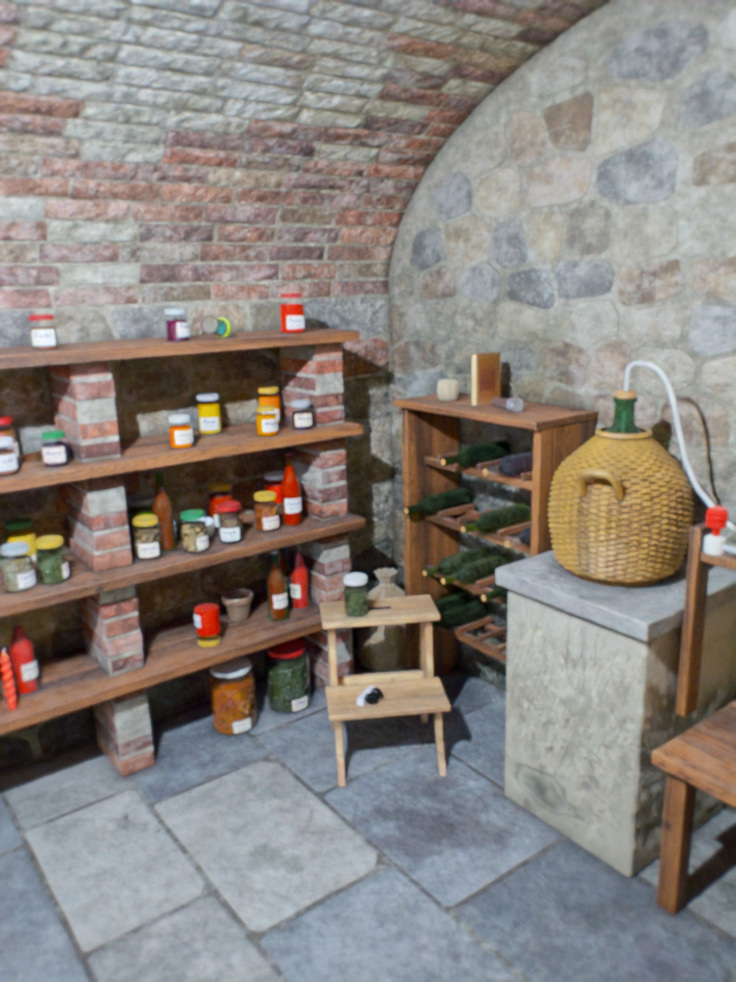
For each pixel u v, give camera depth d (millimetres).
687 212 2221
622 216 2386
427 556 3144
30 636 2704
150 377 2782
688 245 2236
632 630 1986
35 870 2281
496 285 2834
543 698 2326
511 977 1889
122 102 2193
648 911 2074
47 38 1908
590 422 2565
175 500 2928
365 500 3471
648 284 2353
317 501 2994
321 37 2180
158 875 2247
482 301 2908
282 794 2589
